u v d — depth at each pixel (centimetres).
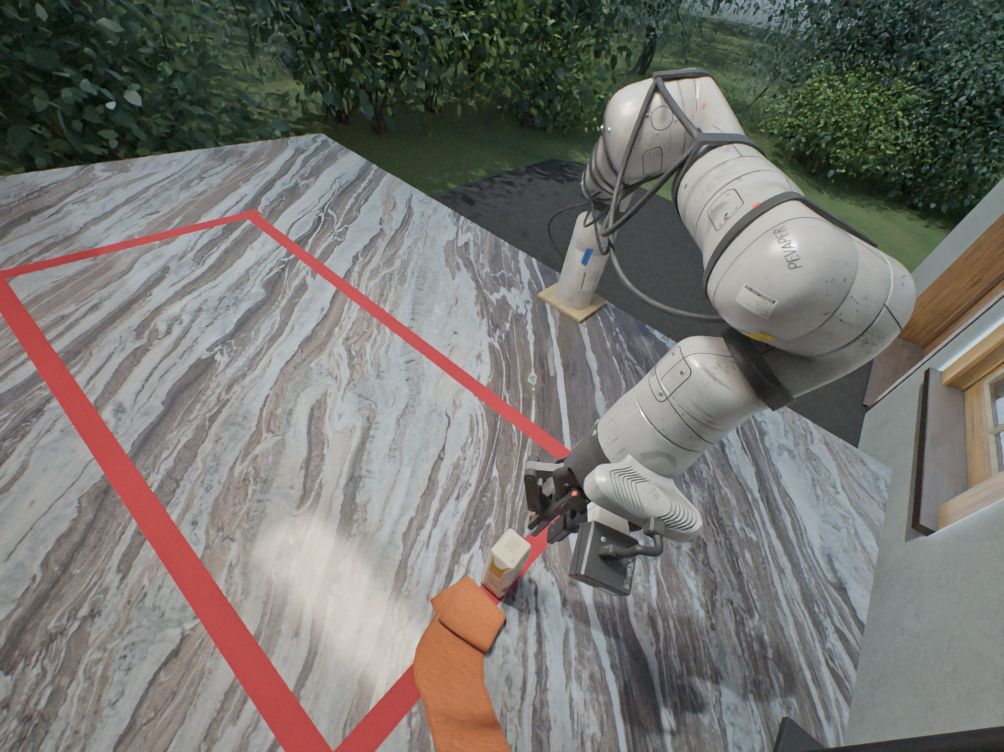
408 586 56.2
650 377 31.9
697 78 42.8
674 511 30.7
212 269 92.9
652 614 59.0
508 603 56.8
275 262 98.3
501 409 79.6
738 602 62.2
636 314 268.7
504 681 50.8
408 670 50.0
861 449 214.7
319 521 60.0
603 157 55.9
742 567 66.1
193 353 76.4
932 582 117.9
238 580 53.3
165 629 48.8
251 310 86.3
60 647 46.2
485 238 122.3
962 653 96.8
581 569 31.4
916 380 208.7
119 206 102.9
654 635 57.2
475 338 92.0
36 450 60.1
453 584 57.1
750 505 74.3
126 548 53.7
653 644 56.4
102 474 59.3
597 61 446.1
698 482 75.8
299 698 46.6
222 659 47.8
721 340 30.8
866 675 117.8
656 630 57.6
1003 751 32.7
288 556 56.2
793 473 81.0
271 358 78.6
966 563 111.8
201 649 48.1
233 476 62.3
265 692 46.5
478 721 46.9
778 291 22.1
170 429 65.7
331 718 45.9
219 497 59.9
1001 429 148.9
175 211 105.5
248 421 68.9
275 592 53.1
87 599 49.4
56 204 99.3
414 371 82.5
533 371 88.1
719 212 29.4
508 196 356.6
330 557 57.0
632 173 47.6
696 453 31.5
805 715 53.7
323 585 54.6
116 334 76.4
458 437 73.7
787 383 27.3
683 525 30.6
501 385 83.8
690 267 324.7
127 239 95.0
